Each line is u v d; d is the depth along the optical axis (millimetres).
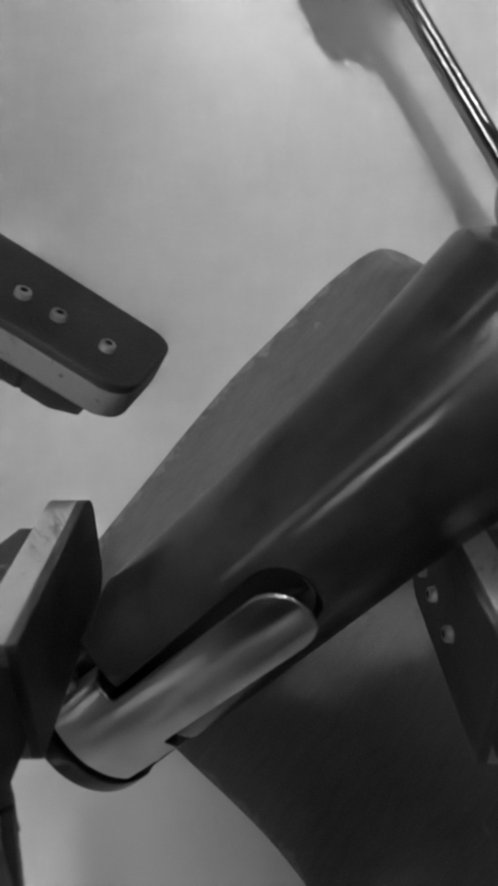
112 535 155
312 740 144
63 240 171
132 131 176
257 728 145
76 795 146
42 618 84
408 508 77
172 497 156
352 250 166
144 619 93
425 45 158
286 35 179
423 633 146
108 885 142
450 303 74
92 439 161
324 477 80
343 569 82
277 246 167
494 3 177
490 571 86
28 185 175
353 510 79
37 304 94
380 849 129
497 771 125
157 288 167
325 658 147
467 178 168
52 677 88
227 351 163
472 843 137
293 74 176
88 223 172
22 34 183
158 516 155
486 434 72
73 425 162
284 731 144
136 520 155
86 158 175
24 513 158
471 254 74
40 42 183
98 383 89
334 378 86
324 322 161
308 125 173
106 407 92
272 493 85
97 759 98
